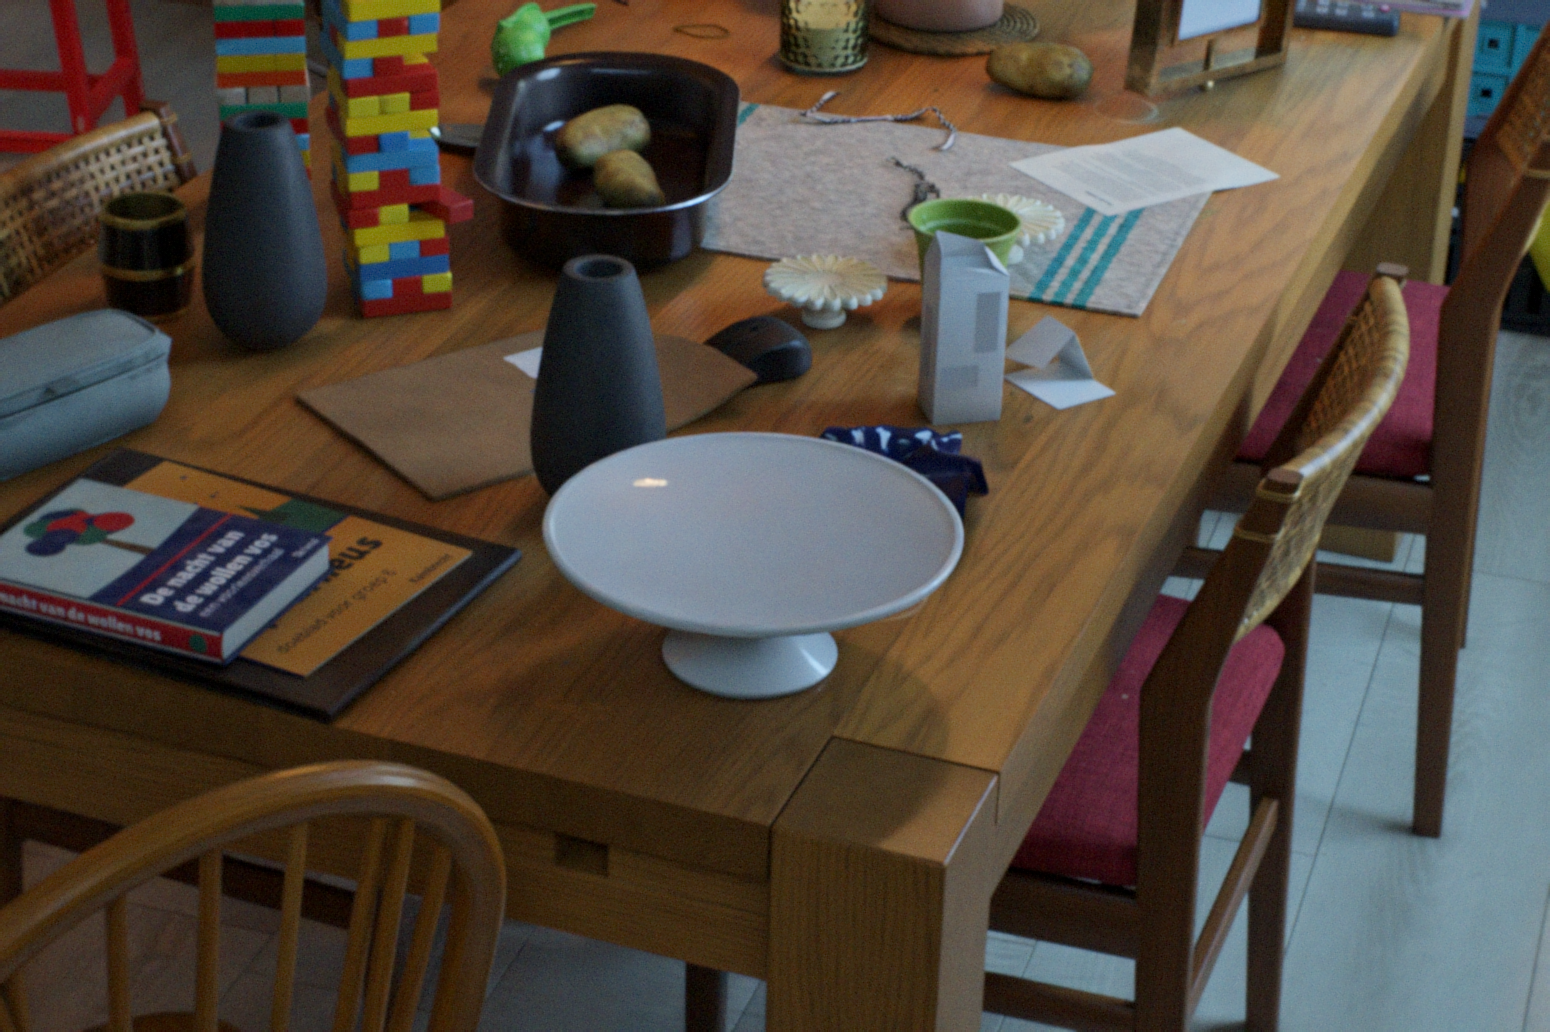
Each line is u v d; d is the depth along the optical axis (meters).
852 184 2.904
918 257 2.635
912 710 2.092
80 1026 3.006
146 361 2.394
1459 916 3.233
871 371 2.557
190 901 3.193
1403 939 3.194
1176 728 2.434
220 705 2.081
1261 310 2.687
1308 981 3.126
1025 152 2.988
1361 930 3.206
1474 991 3.119
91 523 2.201
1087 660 2.225
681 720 2.072
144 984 3.068
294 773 1.689
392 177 2.572
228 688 2.086
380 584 2.191
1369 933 3.202
